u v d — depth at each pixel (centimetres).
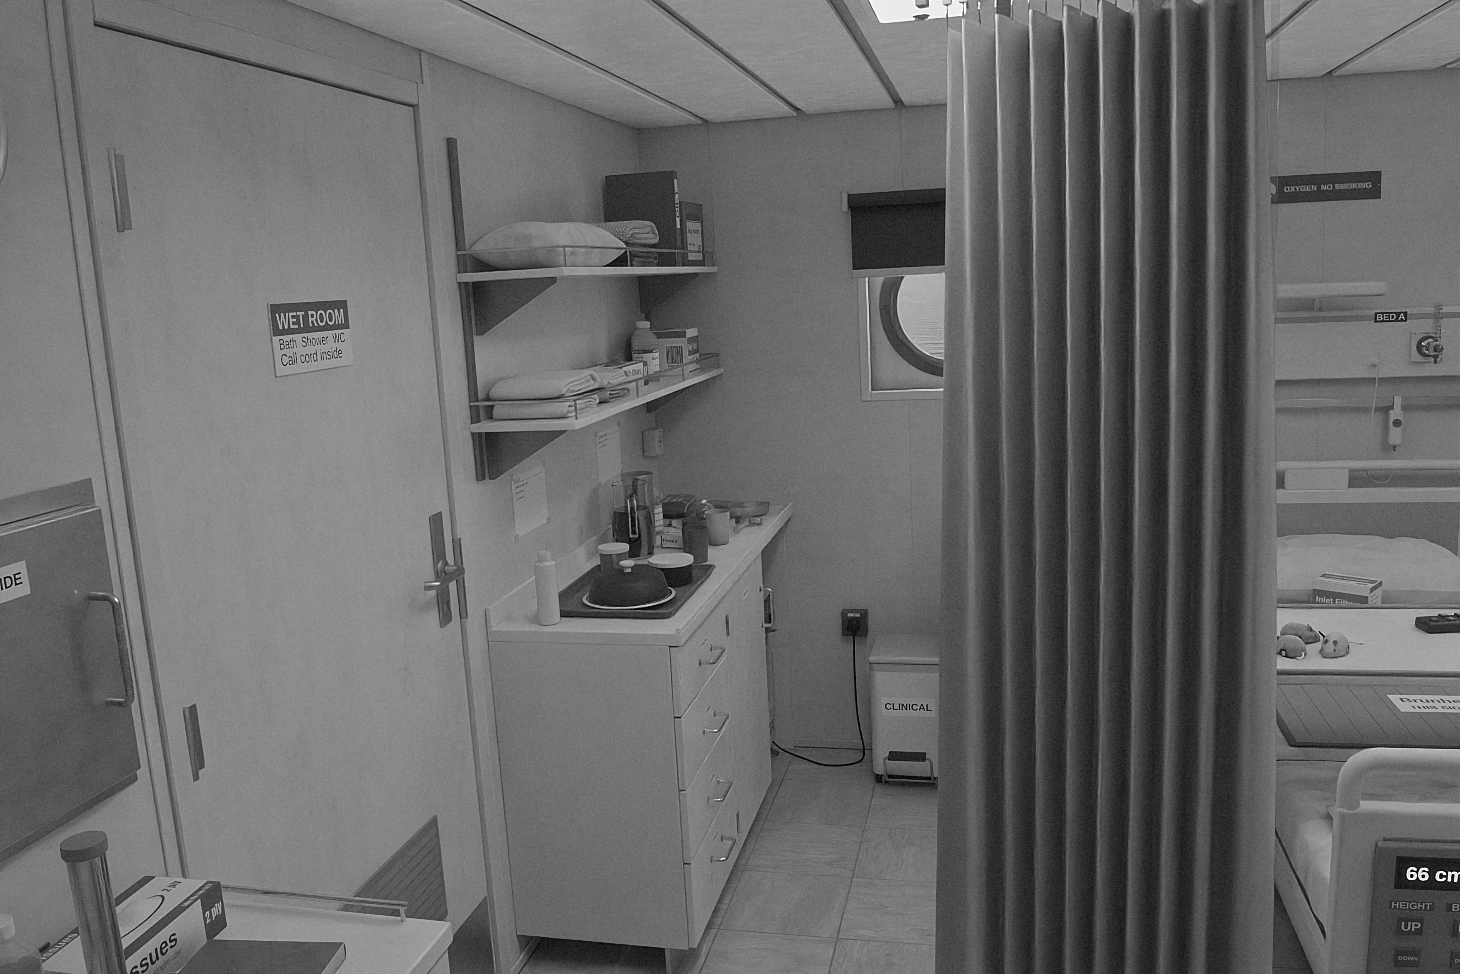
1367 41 277.1
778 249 377.3
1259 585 151.3
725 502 383.6
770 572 395.5
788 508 384.2
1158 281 156.2
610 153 354.3
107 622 146.5
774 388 385.9
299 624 194.7
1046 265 157.3
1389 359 335.6
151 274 160.7
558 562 306.2
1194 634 162.9
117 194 152.2
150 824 159.0
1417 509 336.7
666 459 399.1
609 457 350.3
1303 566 309.2
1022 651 170.6
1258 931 160.4
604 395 287.7
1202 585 156.7
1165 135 153.6
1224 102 145.3
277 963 137.2
